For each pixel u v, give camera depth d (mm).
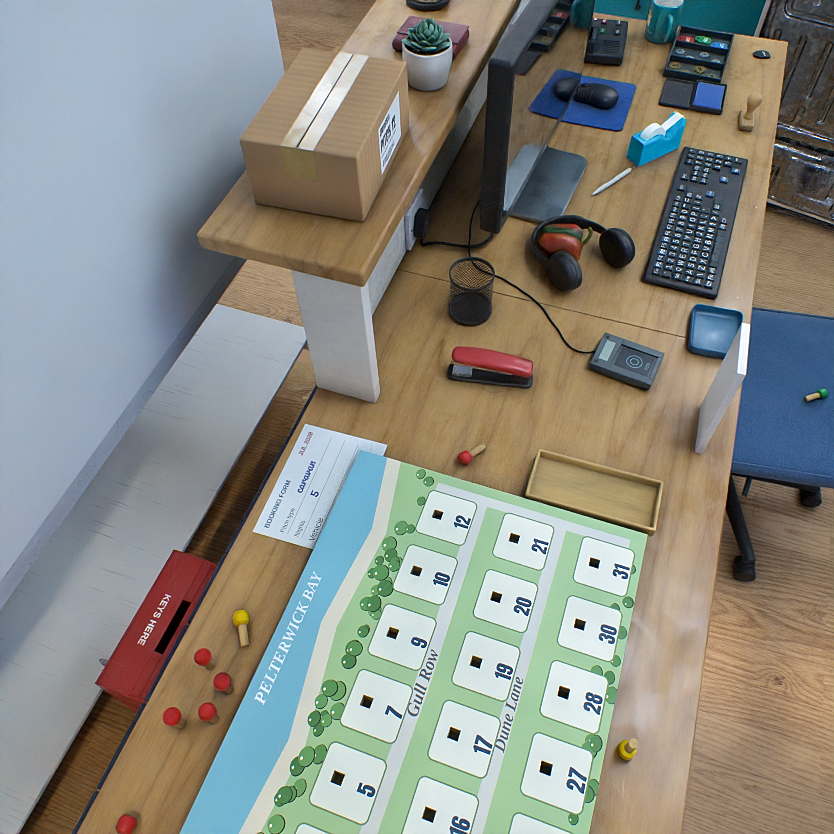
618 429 1227
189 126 1186
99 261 1071
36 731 1455
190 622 1086
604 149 1661
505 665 983
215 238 1048
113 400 1192
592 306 1387
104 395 1166
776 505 1961
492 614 1024
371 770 913
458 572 1060
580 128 1708
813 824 1536
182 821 909
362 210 1040
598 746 924
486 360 1245
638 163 1616
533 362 1313
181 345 1368
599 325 1360
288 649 1001
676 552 1099
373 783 905
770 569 1859
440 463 1197
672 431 1223
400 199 1086
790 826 1534
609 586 1043
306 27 3434
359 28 1368
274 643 1006
